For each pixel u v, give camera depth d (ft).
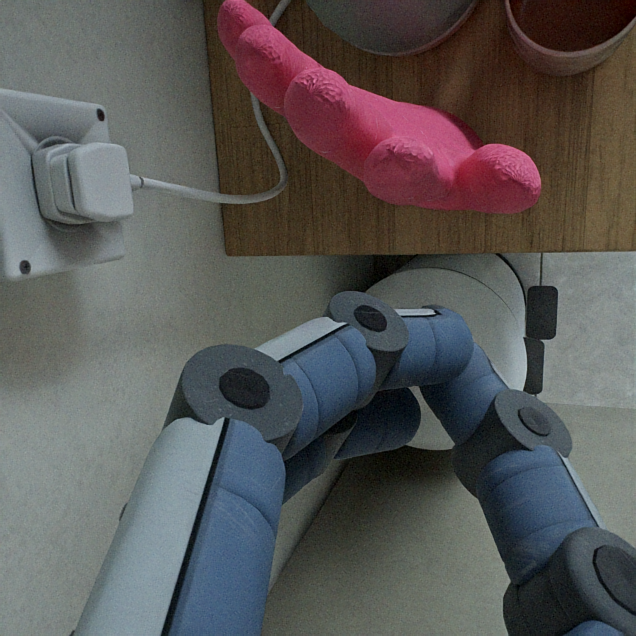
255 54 0.571
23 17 1.008
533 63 1.238
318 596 1.984
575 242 1.390
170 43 1.422
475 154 0.781
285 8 1.460
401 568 2.104
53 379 1.101
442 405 0.425
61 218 0.881
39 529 1.081
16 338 1.017
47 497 1.097
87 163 0.845
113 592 0.183
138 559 0.190
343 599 1.963
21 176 0.845
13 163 0.831
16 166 0.836
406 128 0.854
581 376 3.447
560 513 0.338
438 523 2.366
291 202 1.600
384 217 1.526
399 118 0.873
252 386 0.261
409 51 1.313
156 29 1.367
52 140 0.897
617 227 1.353
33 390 1.056
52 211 0.867
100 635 0.172
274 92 0.623
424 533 2.304
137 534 0.199
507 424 0.380
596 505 2.432
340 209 1.560
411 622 1.844
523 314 2.947
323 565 2.144
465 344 0.381
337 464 2.872
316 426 0.289
